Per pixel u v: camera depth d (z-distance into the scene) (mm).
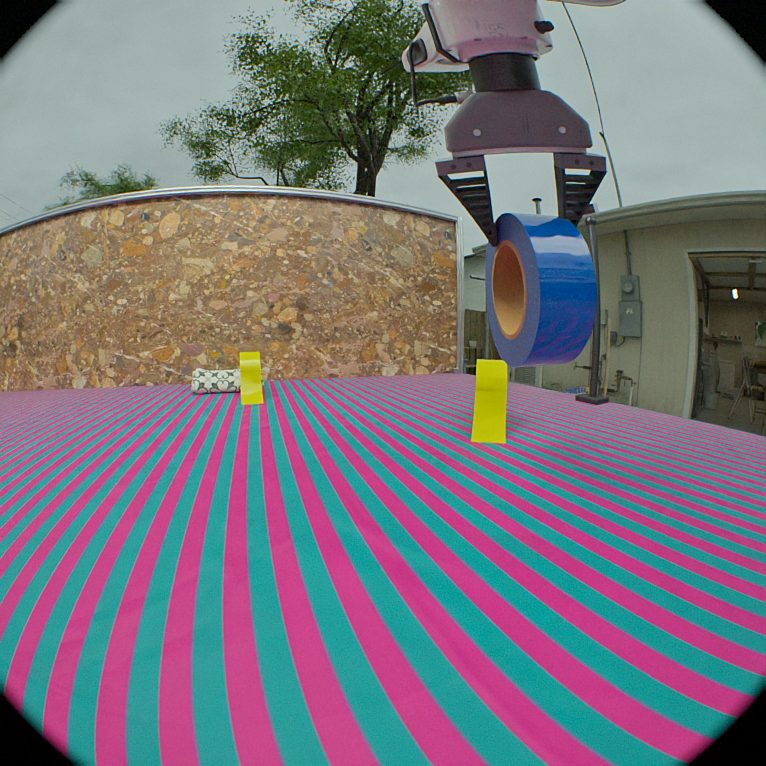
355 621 109
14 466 152
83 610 66
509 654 83
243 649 84
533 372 5133
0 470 130
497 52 119
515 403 578
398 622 109
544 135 153
